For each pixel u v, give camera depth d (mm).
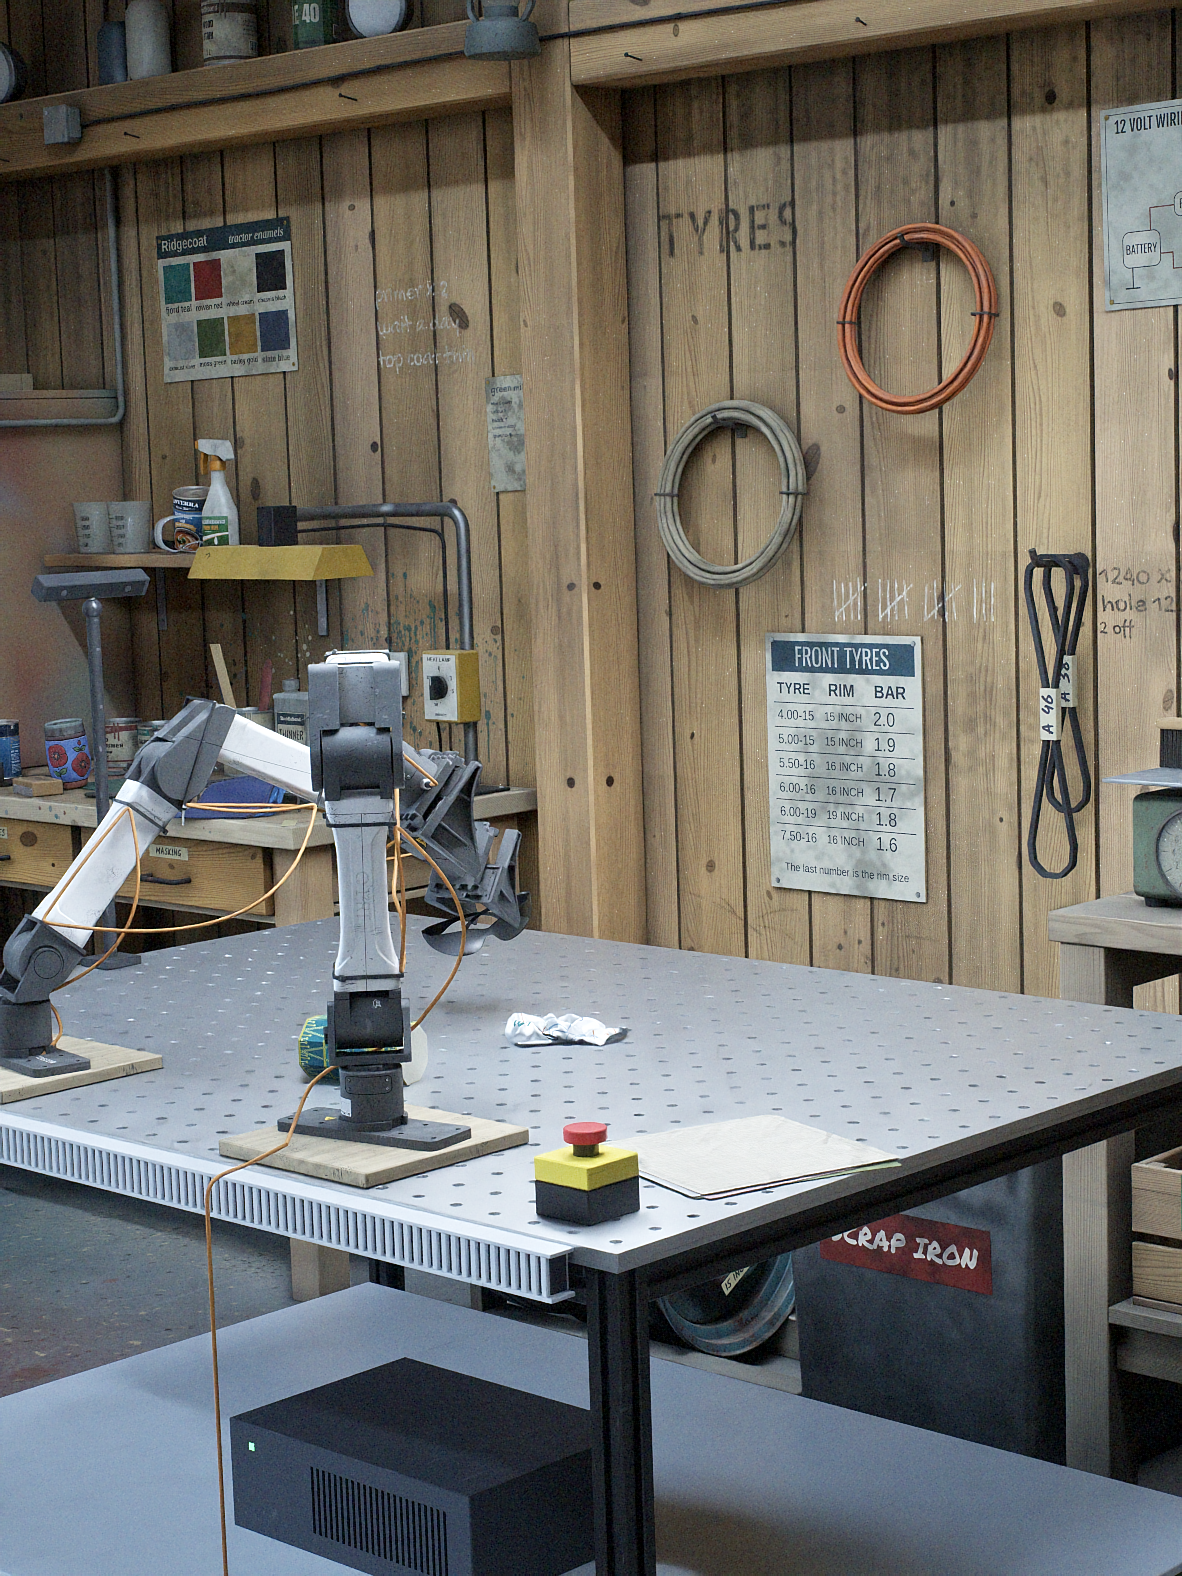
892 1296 4013
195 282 5804
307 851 4907
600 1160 2540
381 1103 2795
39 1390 3881
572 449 4943
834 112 4651
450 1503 3095
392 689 2770
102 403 5988
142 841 3245
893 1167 2716
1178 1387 4159
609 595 5008
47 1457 3618
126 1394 3852
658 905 5117
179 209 5817
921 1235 3960
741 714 4937
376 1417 3335
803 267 4730
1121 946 3664
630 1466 2483
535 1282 2469
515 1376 3873
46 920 3185
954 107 4489
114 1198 5776
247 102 5432
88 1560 3275
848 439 4705
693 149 4864
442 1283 5112
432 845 3027
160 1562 3262
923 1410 4005
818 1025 3354
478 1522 3085
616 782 5049
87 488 5972
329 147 5491
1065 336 4394
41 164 5897
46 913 3187
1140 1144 4017
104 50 5748
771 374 4802
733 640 4924
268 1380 3891
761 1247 2597
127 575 3877
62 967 3207
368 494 5524
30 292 6197
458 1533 3091
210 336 5790
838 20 4456
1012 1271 3861
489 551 5313
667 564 5012
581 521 4950
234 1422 3346
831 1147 2758
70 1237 5496
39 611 5902
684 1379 3838
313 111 5308
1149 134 4251
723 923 5012
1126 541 4361
